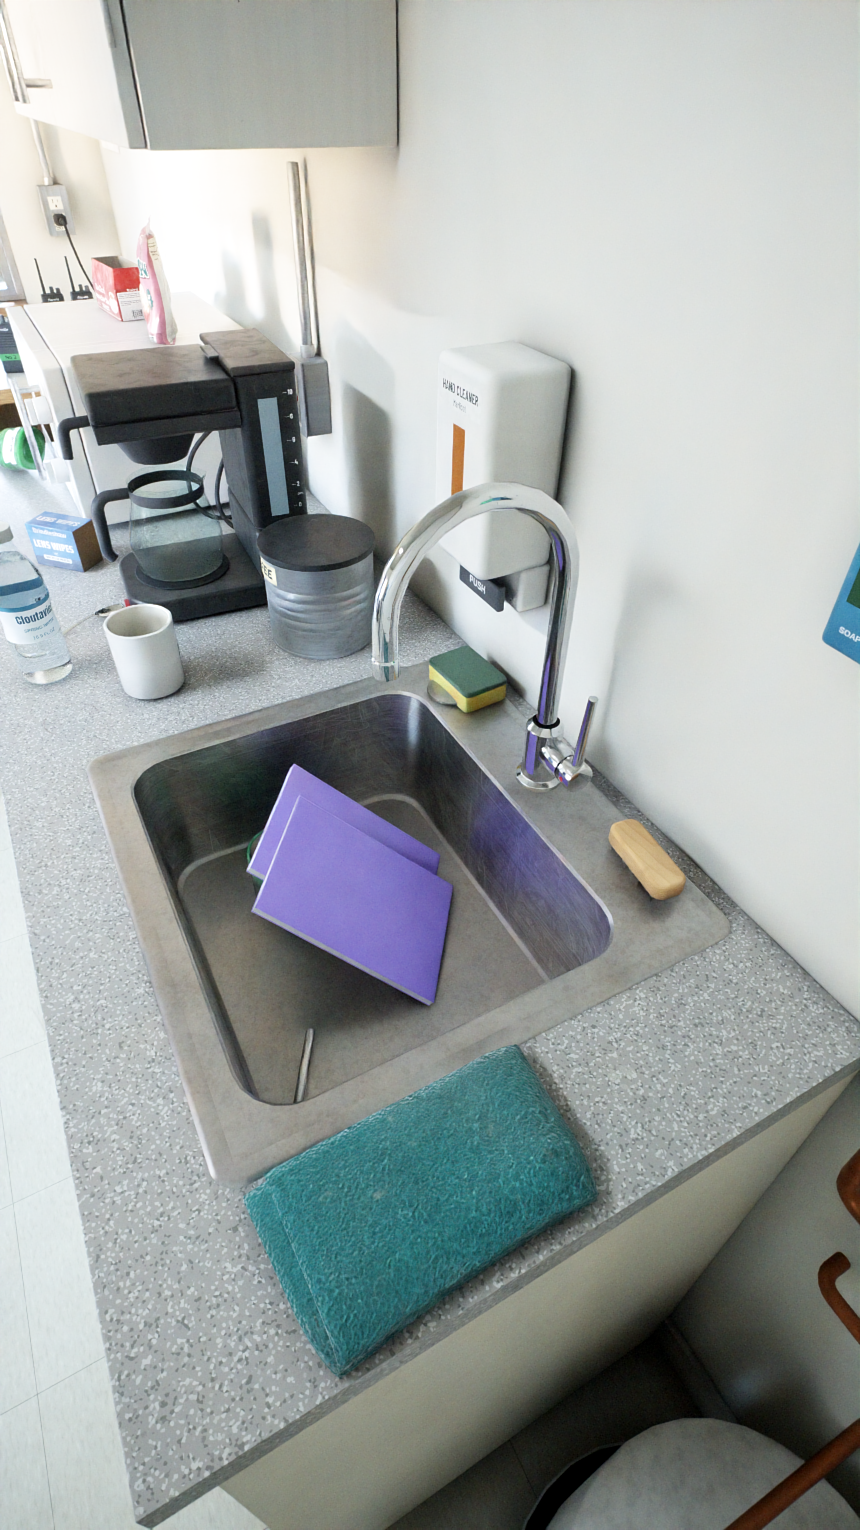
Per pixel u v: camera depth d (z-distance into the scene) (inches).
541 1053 25.55
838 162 18.78
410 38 31.91
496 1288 20.58
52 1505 43.33
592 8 23.66
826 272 19.84
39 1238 53.21
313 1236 20.65
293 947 36.49
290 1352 19.49
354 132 33.84
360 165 38.45
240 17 29.89
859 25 17.51
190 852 39.81
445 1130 22.77
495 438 29.20
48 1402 46.67
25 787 34.68
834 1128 29.36
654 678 30.62
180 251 70.99
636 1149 23.30
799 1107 25.90
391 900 35.98
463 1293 20.49
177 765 36.74
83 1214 21.78
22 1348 48.63
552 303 29.23
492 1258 20.64
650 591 29.29
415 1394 23.80
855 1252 30.46
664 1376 48.00
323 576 39.34
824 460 21.46
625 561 30.03
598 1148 23.31
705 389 24.26
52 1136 58.30
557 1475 43.30
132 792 34.51
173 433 38.63
